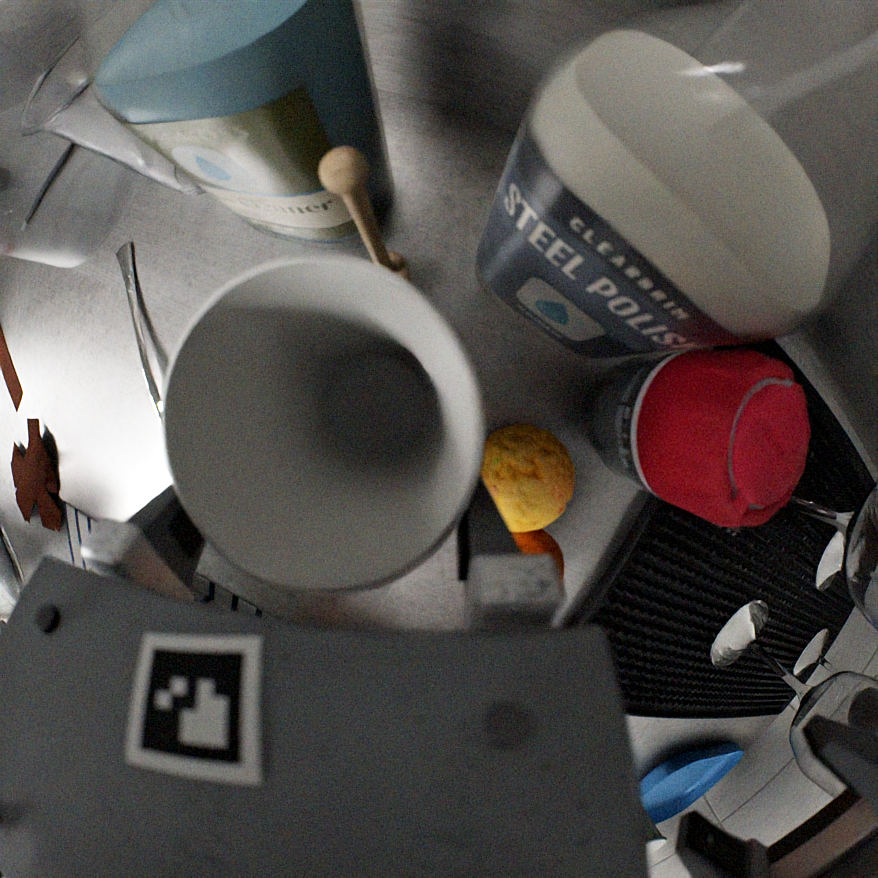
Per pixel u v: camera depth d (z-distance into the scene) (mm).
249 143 70
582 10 62
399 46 113
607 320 105
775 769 201
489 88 129
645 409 118
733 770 261
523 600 53
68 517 186
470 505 79
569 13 66
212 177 92
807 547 204
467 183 165
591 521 194
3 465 179
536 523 149
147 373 165
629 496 192
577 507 192
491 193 166
